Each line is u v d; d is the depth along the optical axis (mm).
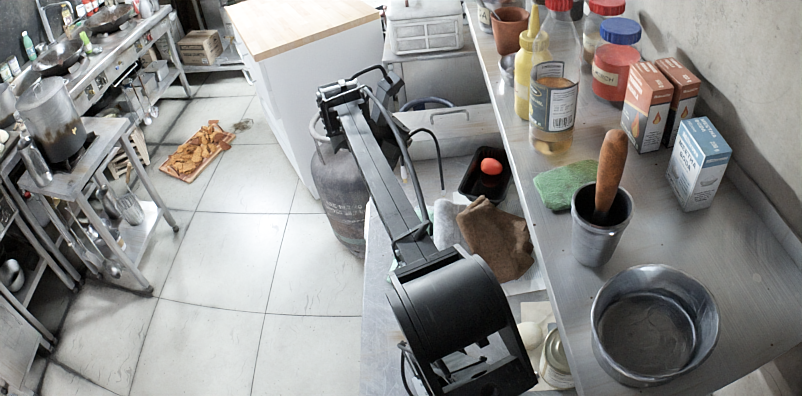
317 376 1125
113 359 899
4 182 904
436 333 247
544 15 1035
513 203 1023
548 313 721
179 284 1402
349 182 1452
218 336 1205
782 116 396
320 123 1927
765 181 418
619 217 407
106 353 909
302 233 1798
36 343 654
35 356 646
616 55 674
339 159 1504
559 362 539
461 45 1754
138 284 1332
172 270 1466
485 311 264
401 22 1675
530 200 501
